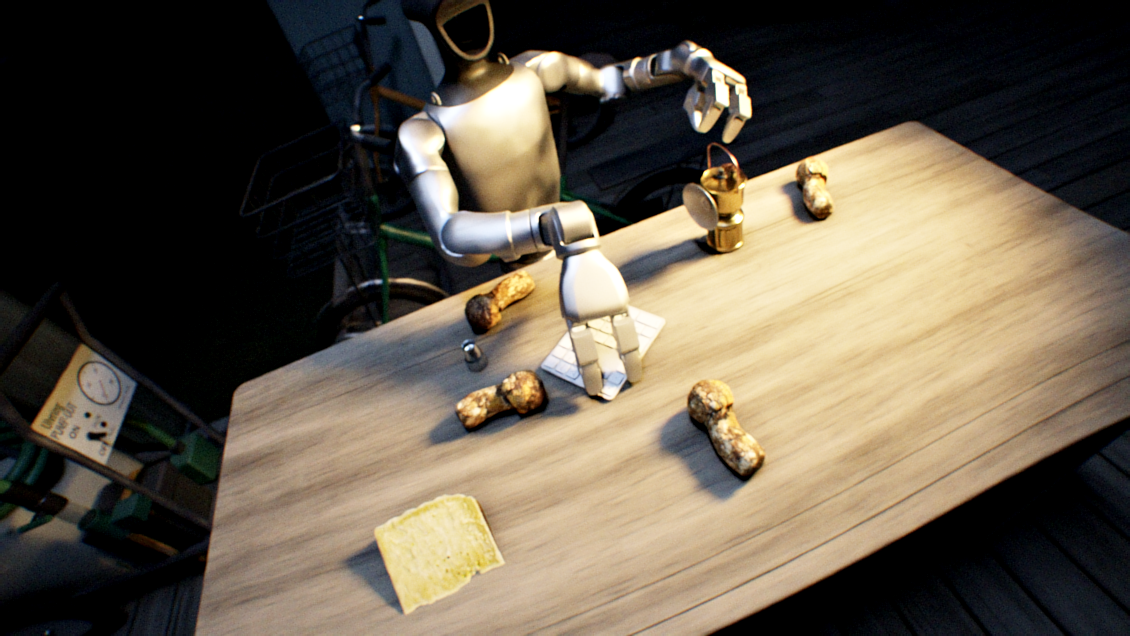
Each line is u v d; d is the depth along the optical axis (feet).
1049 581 3.510
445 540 1.901
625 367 2.213
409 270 7.969
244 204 3.846
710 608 1.599
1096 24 8.616
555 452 2.130
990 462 1.671
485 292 2.890
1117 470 3.884
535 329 2.619
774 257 2.585
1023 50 8.573
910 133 3.037
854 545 1.616
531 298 2.776
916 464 1.738
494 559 1.861
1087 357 1.830
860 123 8.039
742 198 2.463
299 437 2.478
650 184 5.344
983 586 3.588
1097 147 6.471
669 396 2.188
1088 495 3.814
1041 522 3.771
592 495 1.967
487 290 2.898
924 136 2.988
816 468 1.829
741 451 1.818
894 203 2.652
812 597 3.211
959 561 3.741
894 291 2.270
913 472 1.723
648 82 3.141
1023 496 3.035
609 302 2.148
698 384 2.009
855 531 1.645
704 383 1.990
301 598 1.904
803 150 7.848
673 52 2.932
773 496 1.801
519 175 2.918
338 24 8.716
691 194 2.527
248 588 1.974
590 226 2.157
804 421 1.965
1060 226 2.286
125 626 4.914
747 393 2.110
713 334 2.352
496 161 2.758
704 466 1.943
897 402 1.915
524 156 2.867
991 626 3.416
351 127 3.690
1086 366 1.807
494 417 2.314
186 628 4.762
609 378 2.296
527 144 2.841
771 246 2.641
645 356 2.357
